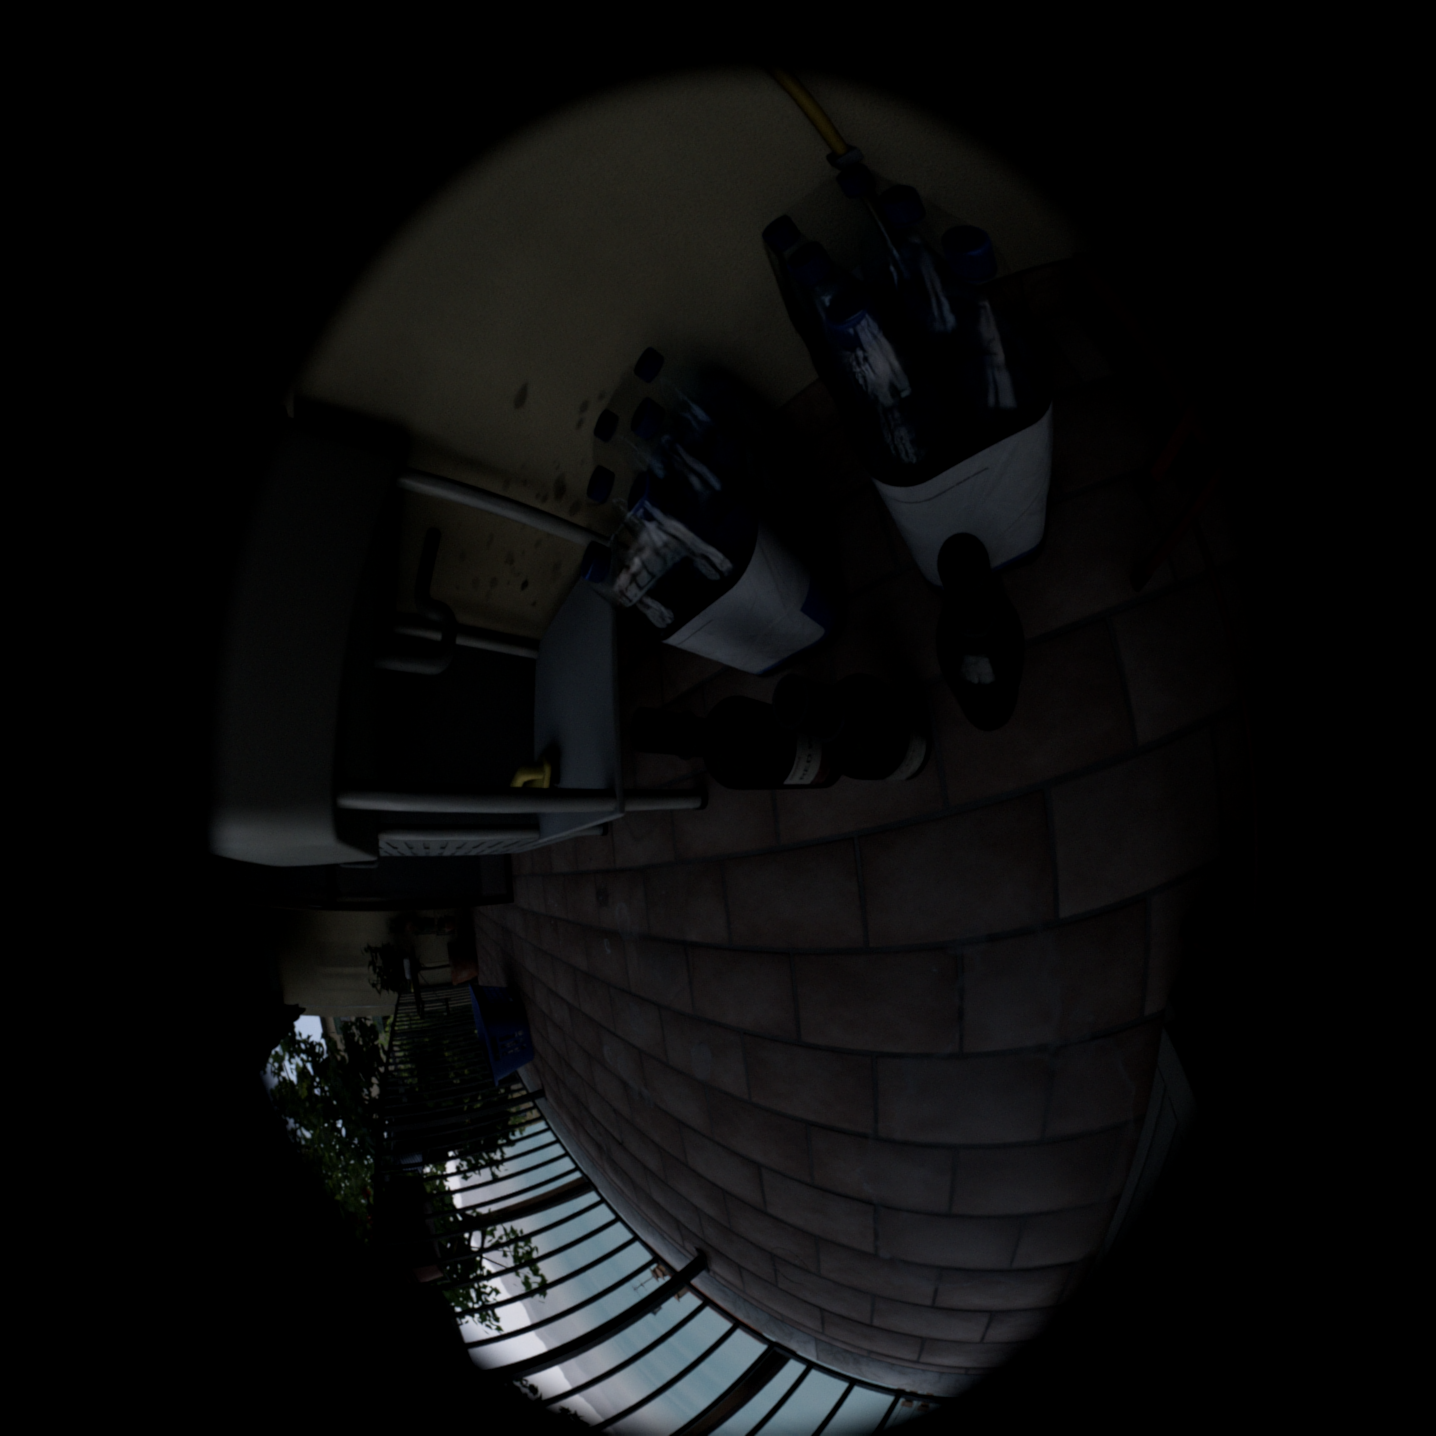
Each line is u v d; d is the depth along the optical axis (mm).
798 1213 455
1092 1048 220
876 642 448
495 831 655
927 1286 267
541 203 134
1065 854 282
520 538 576
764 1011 539
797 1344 383
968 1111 313
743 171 158
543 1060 1382
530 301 233
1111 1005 215
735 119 100
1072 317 186
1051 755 300
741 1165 550
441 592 603
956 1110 324
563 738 649
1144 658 215
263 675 120
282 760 144
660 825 730
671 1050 695
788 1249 455
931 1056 362
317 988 1468
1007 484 207
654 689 763
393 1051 1308
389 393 214
